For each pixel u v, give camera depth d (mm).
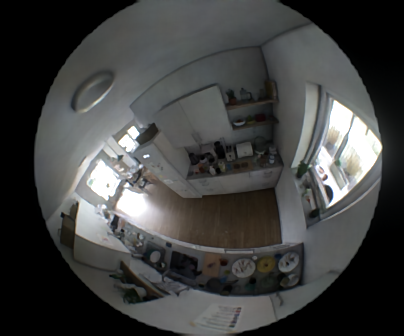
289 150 1025
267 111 1244
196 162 1967
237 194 2194
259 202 1855
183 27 159
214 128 1299
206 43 434
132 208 3082
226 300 165
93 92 175
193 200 2511
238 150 1695
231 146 1736
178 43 316
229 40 425
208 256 830
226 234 1656
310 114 506
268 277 400
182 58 637
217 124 1248
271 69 703
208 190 2159
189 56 650
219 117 1170
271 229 1369
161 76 941
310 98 408
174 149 1728
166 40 230
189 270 839
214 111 1117
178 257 1015
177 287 424
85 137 545
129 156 3920
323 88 256
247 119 1442
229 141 1839
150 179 3909
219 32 273
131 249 961
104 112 607
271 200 1762
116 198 4102
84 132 445
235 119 1455
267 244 1200
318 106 415
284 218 1220
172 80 1089
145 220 2506
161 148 1415
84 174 2406
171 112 1164
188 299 166
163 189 3197
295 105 621
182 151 1969
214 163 1837
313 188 703
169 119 1245
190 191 2057
